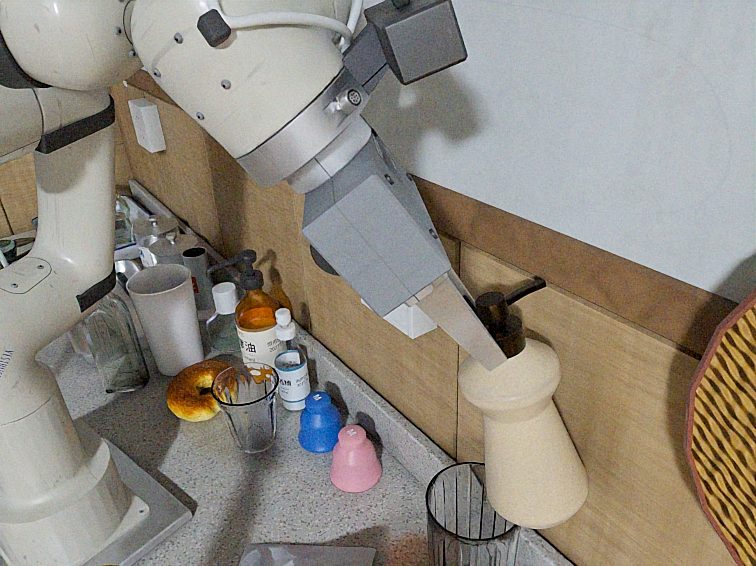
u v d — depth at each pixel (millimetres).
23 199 1369
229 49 258
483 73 419
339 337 765
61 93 436
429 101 476
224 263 751
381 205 268
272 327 798
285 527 628
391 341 653
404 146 524
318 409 702
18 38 287
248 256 758
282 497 663
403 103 505
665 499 404
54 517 552
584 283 398
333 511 643
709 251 325
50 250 555
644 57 319
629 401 402
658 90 319
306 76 274
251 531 626
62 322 546
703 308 332
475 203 465
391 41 242
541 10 363
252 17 252
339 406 789
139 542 607
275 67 266
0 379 496
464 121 451
